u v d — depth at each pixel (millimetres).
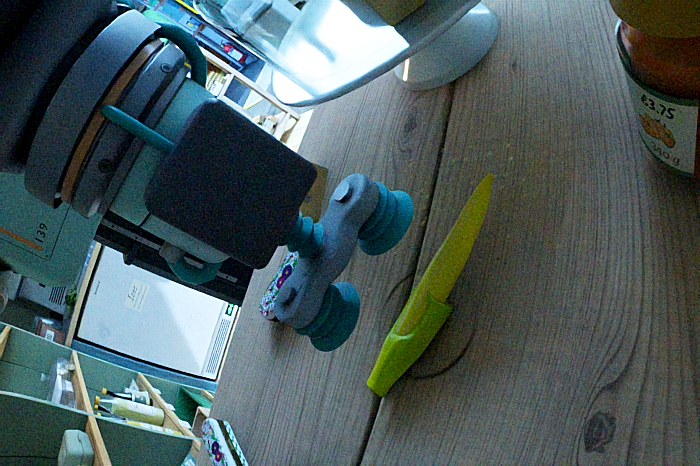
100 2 80
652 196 142
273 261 353
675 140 107
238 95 4083
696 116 91
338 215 158
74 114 77
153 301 1805
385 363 198
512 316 177
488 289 193
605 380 129
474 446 160
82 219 524
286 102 262
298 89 257
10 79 75
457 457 163
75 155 85
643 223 142
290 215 100
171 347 1853
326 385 245
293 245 150
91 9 79
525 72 229
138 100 88
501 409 160
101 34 78
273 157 95
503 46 253
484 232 209
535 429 143
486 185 178
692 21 70
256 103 3473
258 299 345
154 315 1803
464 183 233
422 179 261
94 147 86
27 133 79
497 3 276
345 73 217
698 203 123
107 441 876
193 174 85
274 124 2595
